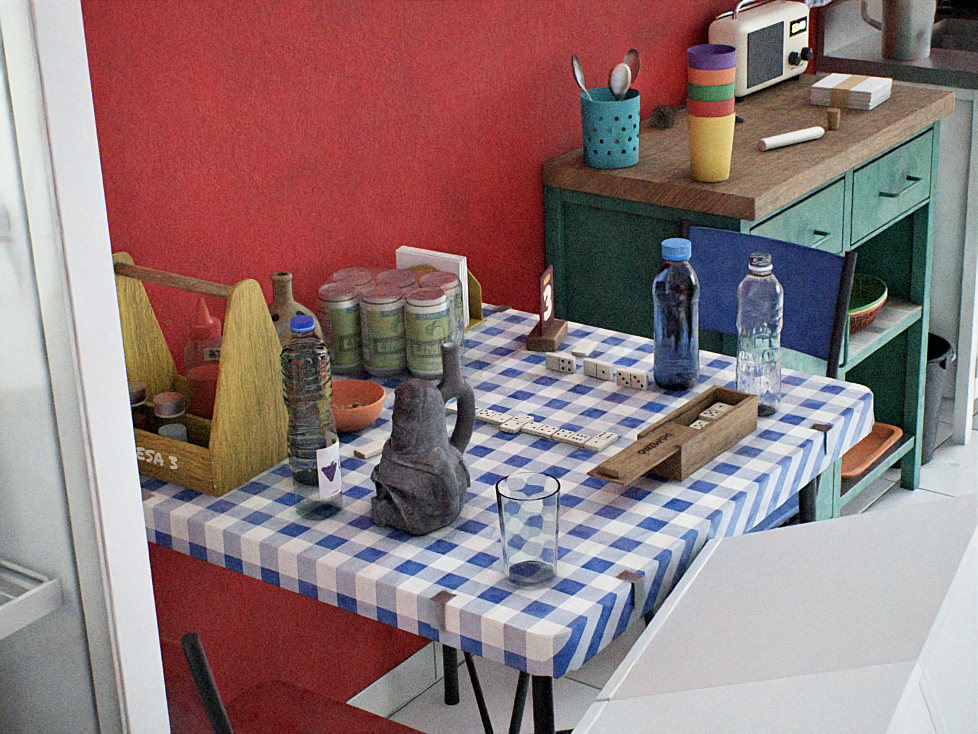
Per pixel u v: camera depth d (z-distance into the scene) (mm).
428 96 2930
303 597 2929
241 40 2565
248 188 2636
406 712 3191
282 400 2384
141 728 1793
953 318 4030
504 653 2015
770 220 3110
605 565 2115
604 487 2302
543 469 2357
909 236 3724
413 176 2941
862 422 2523
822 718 1677
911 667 1707
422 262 2818
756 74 3558
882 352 3851
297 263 2755
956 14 4329
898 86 3635
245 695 2426
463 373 2664
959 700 1797
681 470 2302
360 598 2125
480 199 3101
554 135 3243
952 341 4051
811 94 3528
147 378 2489
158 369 2504
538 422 2493
